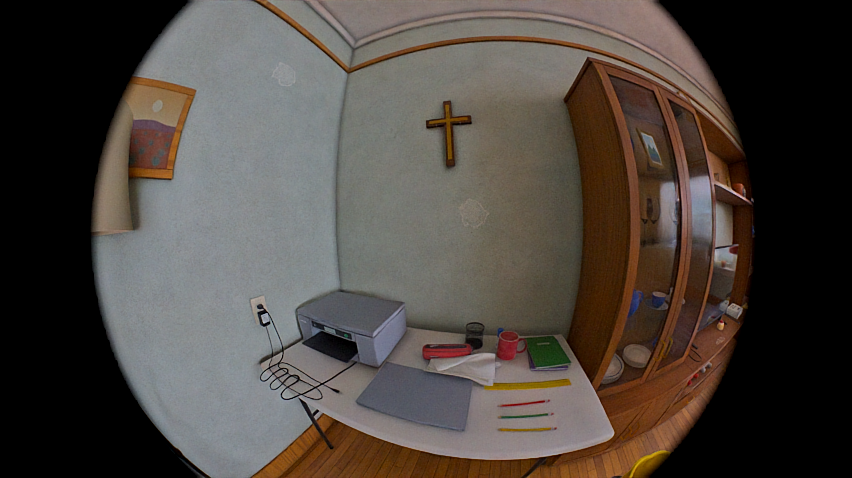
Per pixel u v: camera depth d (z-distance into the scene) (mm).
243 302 503
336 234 1068
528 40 640
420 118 880
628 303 373
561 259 732
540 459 297
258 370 485
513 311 808
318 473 364
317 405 383
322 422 700
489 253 830
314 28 594
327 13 592
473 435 308
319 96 819
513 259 800
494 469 452
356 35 886
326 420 734
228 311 433
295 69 609
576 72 600
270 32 371
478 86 780
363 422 352
